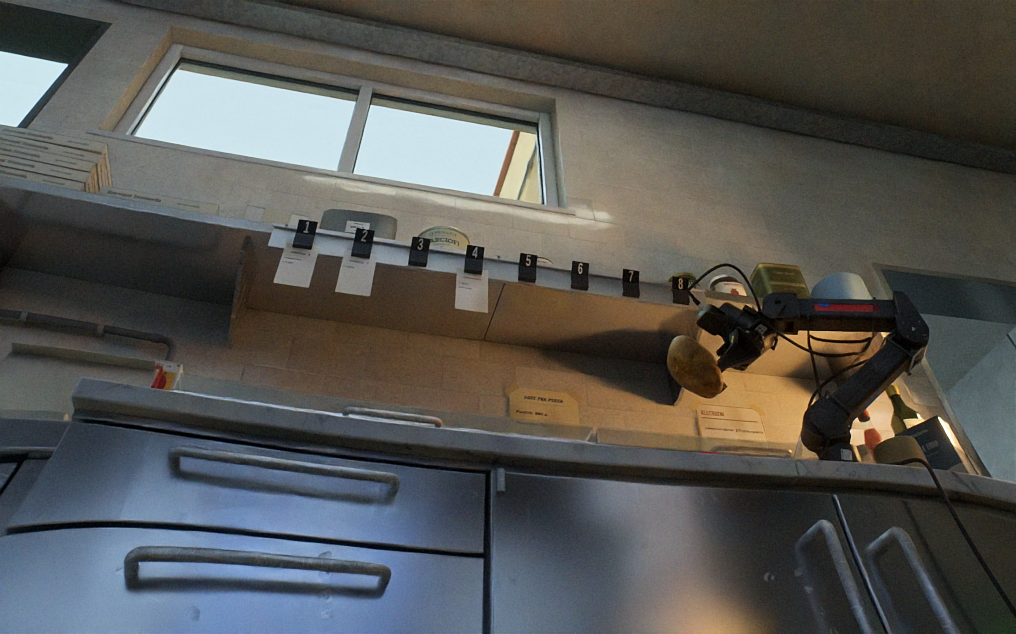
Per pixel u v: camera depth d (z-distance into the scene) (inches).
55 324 66.89
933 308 112.96
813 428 47.00
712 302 76.75
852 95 134.36
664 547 35.10
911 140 134.42
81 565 29.40
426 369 75.10
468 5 121.27
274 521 32.14
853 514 38.93
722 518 37.07
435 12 121.87
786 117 130.34
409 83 120.00
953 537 39.51
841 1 122.78
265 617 29.19
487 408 73.16
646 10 122.76
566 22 123.67
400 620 30.18
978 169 139.39
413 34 118.36
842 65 130.39
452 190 97.69
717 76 131.03
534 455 37.40
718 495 38.14
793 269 89.21
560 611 31.57
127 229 68.38
